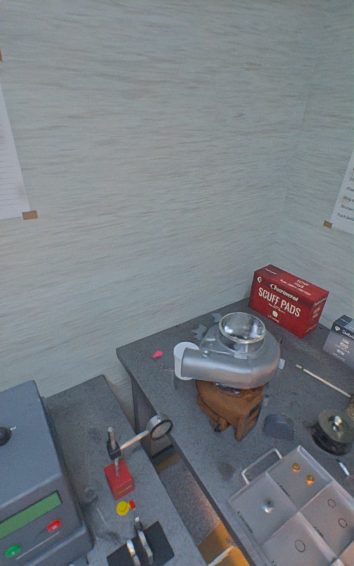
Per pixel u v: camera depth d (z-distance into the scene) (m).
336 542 0.561
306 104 0.925
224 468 0.670
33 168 0.623
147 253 0.883
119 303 0.918
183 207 0.871
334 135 0.882
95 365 0.991
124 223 0.796
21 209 0.647
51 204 0.676
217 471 0.665
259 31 0.736
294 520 0.588
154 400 0.813
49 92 0.575
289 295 1.004
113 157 0.698
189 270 1.009
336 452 0.675
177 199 0.847
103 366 1.013
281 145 0.955
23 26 0.512
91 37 0.568
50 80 0.567
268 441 0.724
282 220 1.126
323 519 0.591
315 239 1.032
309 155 0.964
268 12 0.725
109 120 0.655
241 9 0.688
